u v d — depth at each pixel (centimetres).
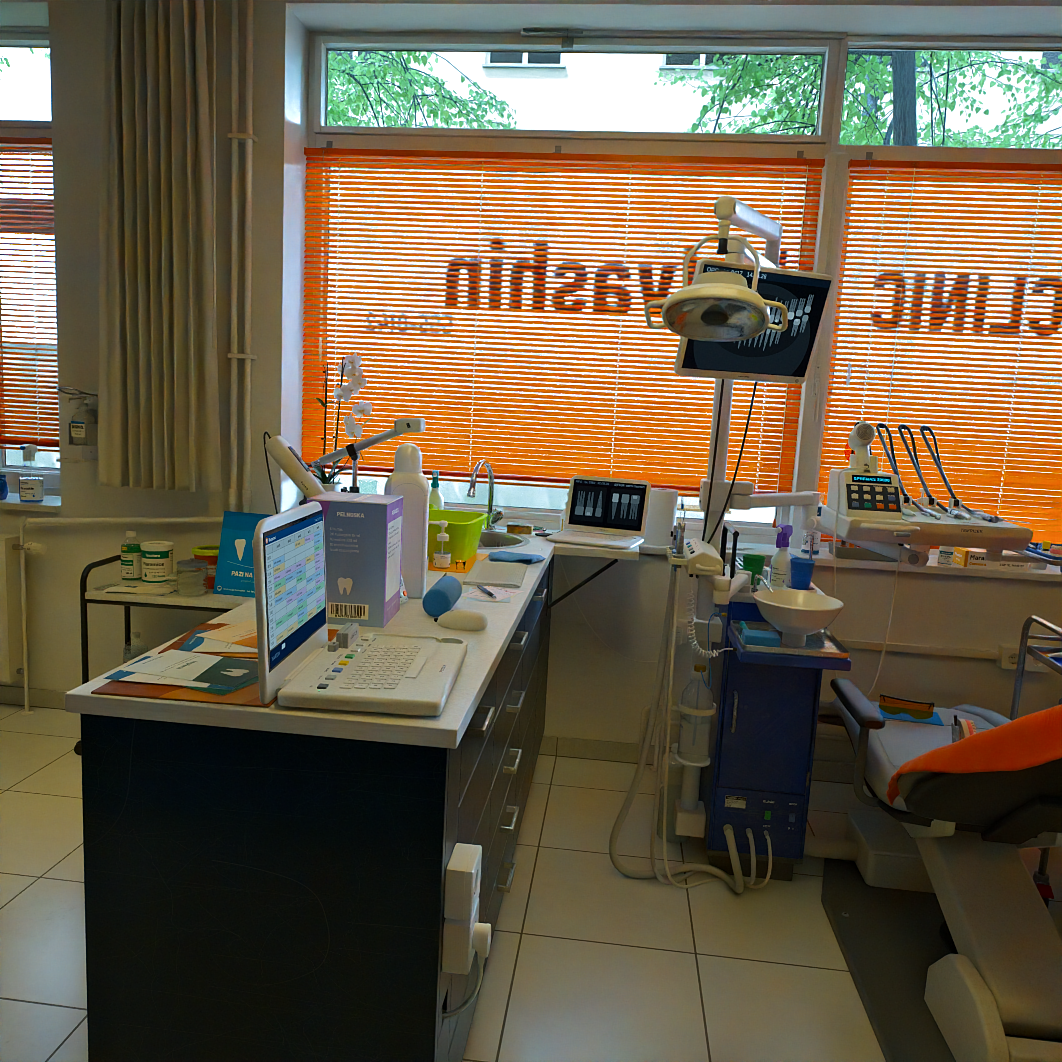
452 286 342.3
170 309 316.3
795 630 216.8
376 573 171.2
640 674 327.7
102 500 342.6
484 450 340.3
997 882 200.3
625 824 282.4
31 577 350.6
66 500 344.3
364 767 124.3
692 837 276.0
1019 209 315.6
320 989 130.0
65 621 351.5
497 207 336.2
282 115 314.3
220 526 338.5
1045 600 307.5
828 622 215.7
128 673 134.9
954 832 213.9
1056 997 174.6
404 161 328.9
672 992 201.3
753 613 240.8
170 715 125.3
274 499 310.9
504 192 326.7
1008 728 158.8
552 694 332.6
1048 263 308.9
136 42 301.3
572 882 246.0
